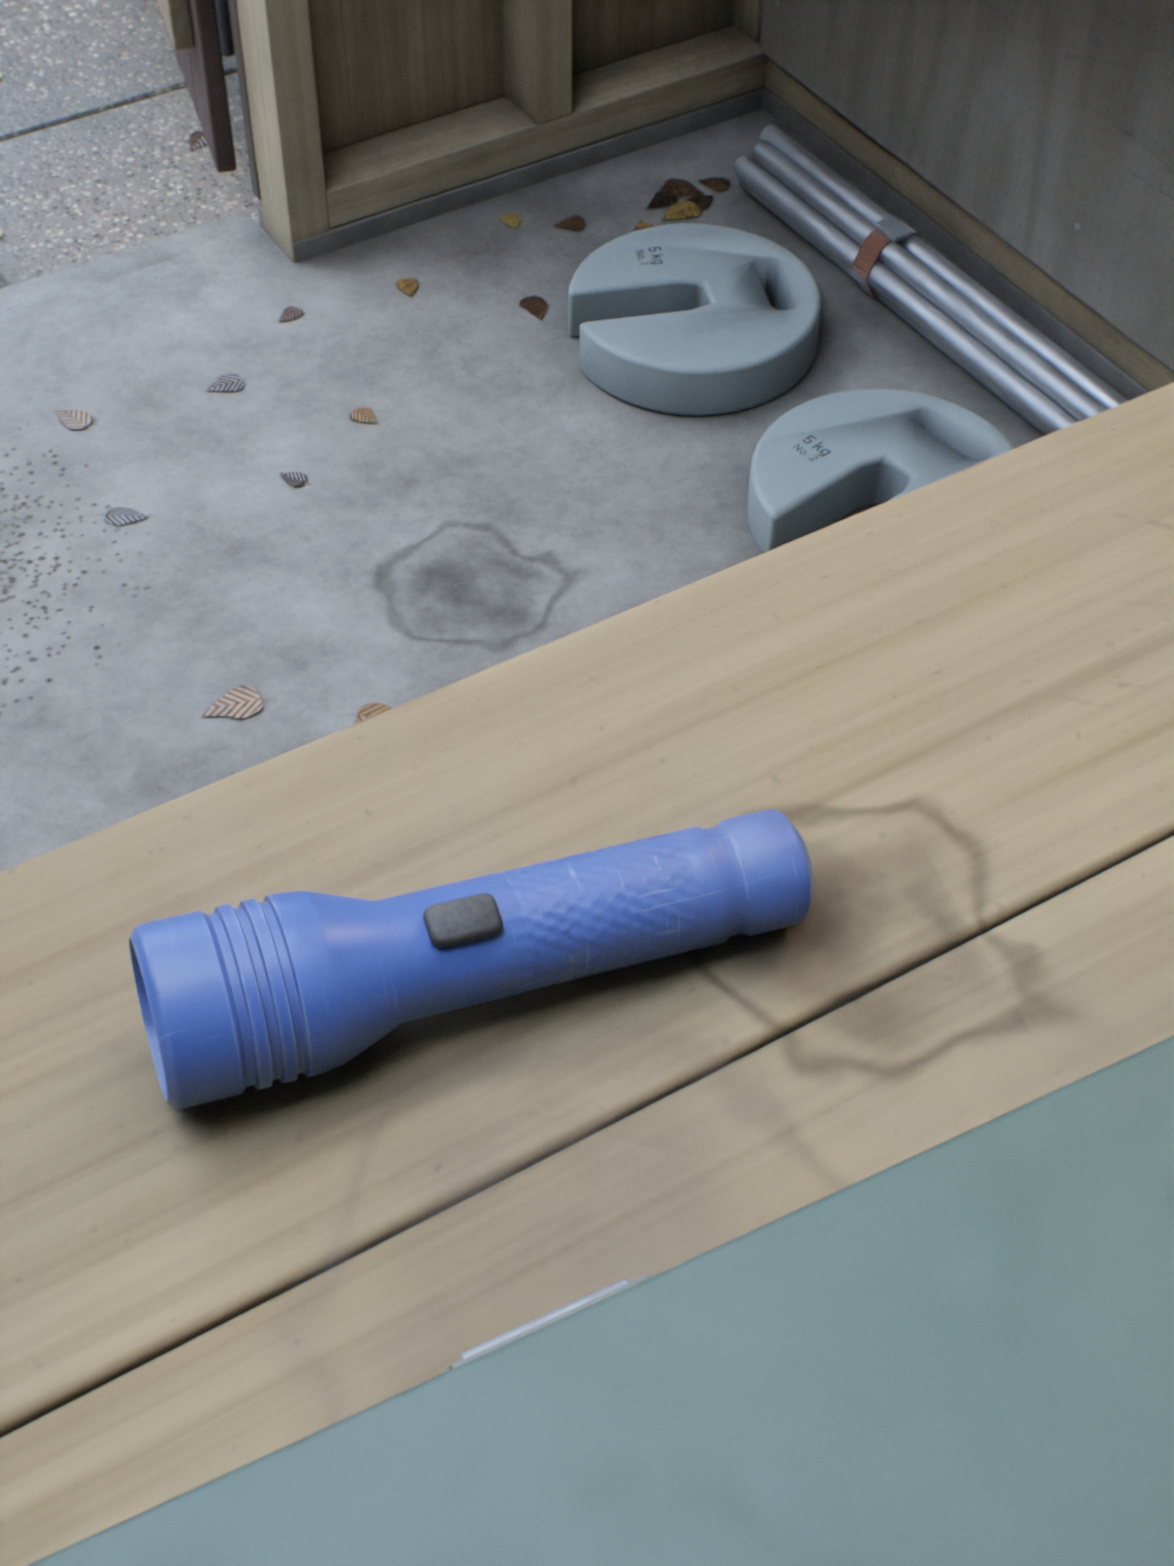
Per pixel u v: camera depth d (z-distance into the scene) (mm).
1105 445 680
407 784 583
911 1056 523
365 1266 485
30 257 2272
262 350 2156
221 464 2036
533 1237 490
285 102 2125
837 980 539
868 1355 287
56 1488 449
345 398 2104
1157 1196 304
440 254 2268
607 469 2032
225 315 2195
